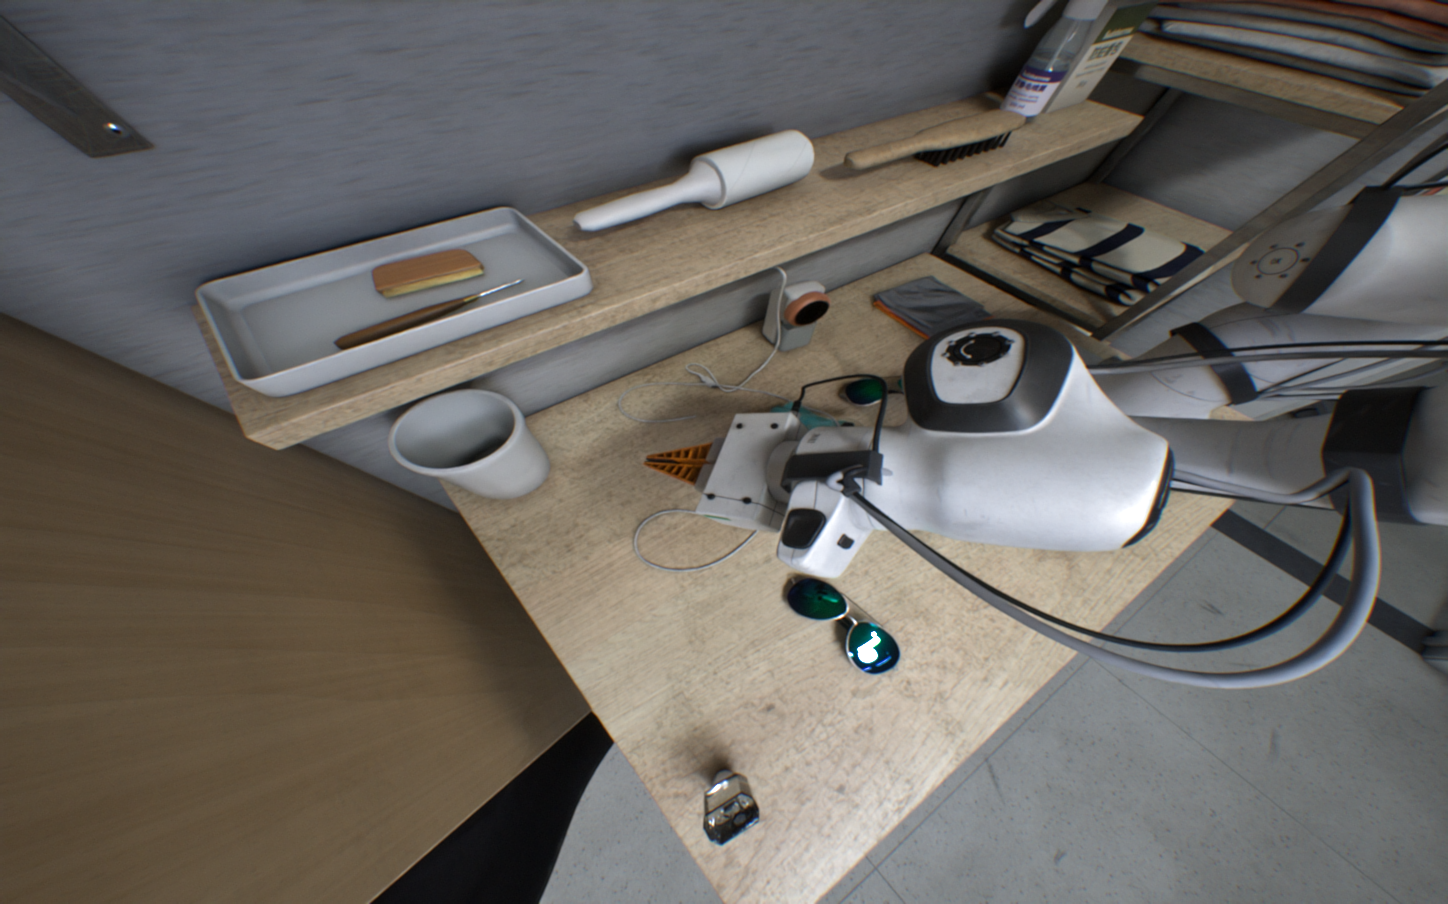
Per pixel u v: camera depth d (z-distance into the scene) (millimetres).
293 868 190
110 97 229
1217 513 591
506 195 375
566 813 471
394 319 299
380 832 234
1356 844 989
